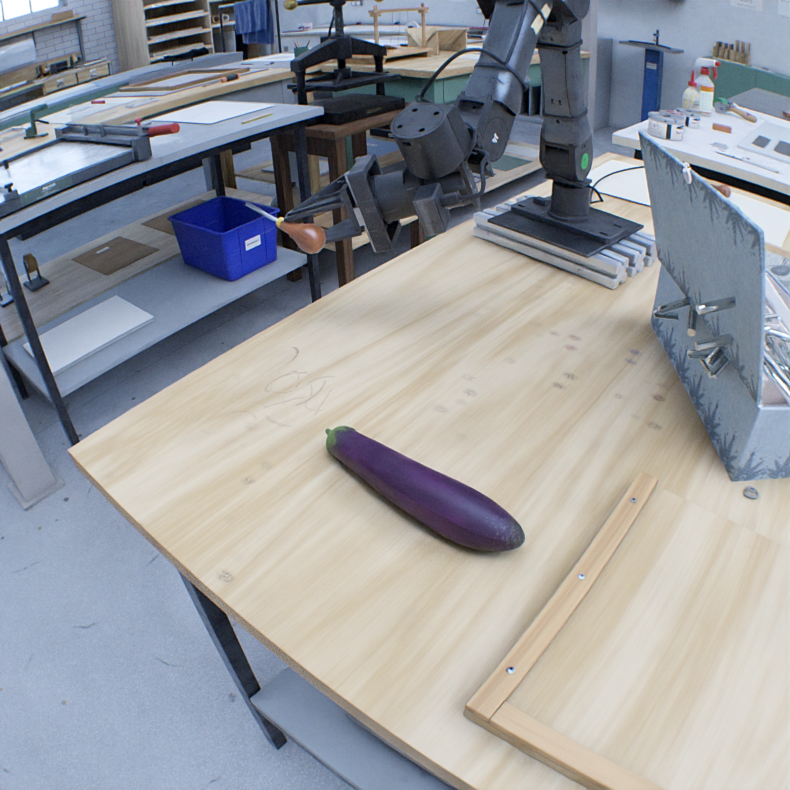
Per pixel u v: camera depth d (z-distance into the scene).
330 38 2.177
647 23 4.454
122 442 0.635
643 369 0.697
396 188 0.662
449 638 0.440
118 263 2.692
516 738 0.355
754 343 0.459
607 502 0.538
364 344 0.762
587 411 0.642
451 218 3.310
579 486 0.557
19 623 1.366
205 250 2.249
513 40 0.614
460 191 0.654
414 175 0.636
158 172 1.695
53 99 3.543
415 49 2.787
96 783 1.038
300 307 2.582
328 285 2.728
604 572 0.463
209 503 0.562
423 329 0.784
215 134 1.789
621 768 0.323
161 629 1.379
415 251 0.973
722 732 0.336
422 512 0.506
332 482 0.578
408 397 0.675
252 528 0.536
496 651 0.428
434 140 0.584
